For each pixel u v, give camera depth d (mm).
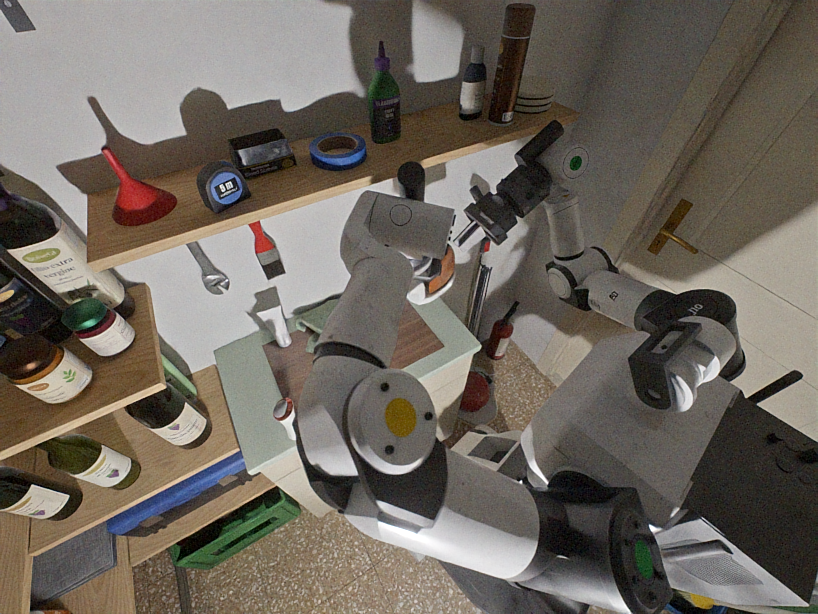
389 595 1326
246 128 687
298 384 951
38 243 546
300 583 1350
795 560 344
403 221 410
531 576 319
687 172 1011
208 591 1333
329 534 1455
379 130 712
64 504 773
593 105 1111
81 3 476
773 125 818
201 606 1304
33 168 563
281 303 1045
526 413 1792
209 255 824
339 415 258
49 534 777
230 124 668
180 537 1077
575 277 759
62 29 482
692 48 845
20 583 720
